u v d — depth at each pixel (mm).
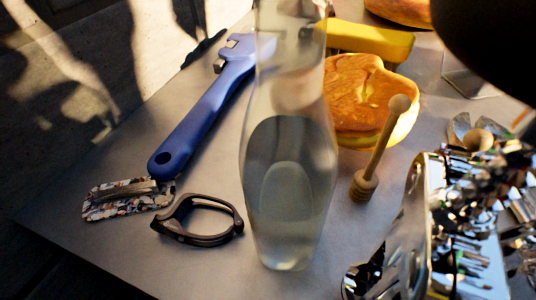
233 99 336
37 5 212
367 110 225
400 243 106
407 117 230
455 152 99
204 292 184
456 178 94
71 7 235
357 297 159
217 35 458
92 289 343
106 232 219
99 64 272
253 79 366
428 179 97
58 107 245
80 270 317
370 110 224
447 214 83
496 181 70
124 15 284
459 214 81
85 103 269
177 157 242
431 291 74
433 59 379
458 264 75
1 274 237
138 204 231
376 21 476
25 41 210
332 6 490
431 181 96
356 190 218
